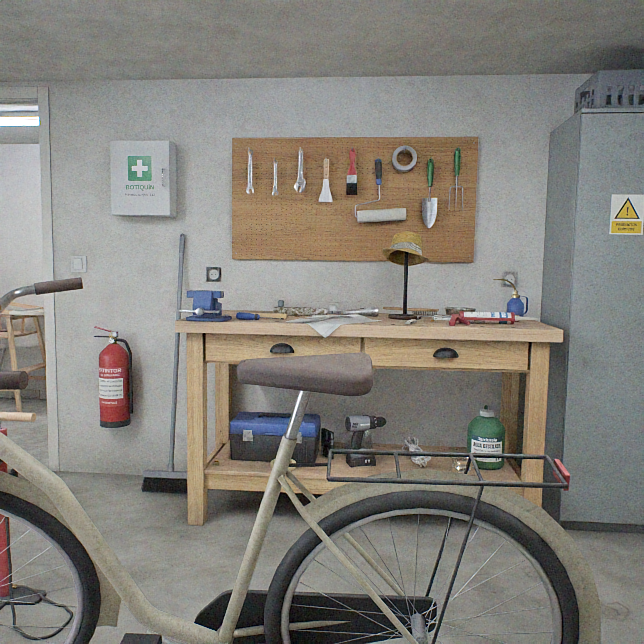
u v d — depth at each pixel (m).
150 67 2.771
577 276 2.430
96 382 3.135
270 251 2.961
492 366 2.392
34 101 3.060
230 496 2.889
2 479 1.290
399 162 2.861
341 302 2.974
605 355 2.449
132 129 2.990
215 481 2.561
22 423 4.118
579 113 2.395
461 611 1.957
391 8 2.094
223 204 2.983
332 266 2.961
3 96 3.026
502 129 2.824
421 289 2.931
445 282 2.917
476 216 2.873
